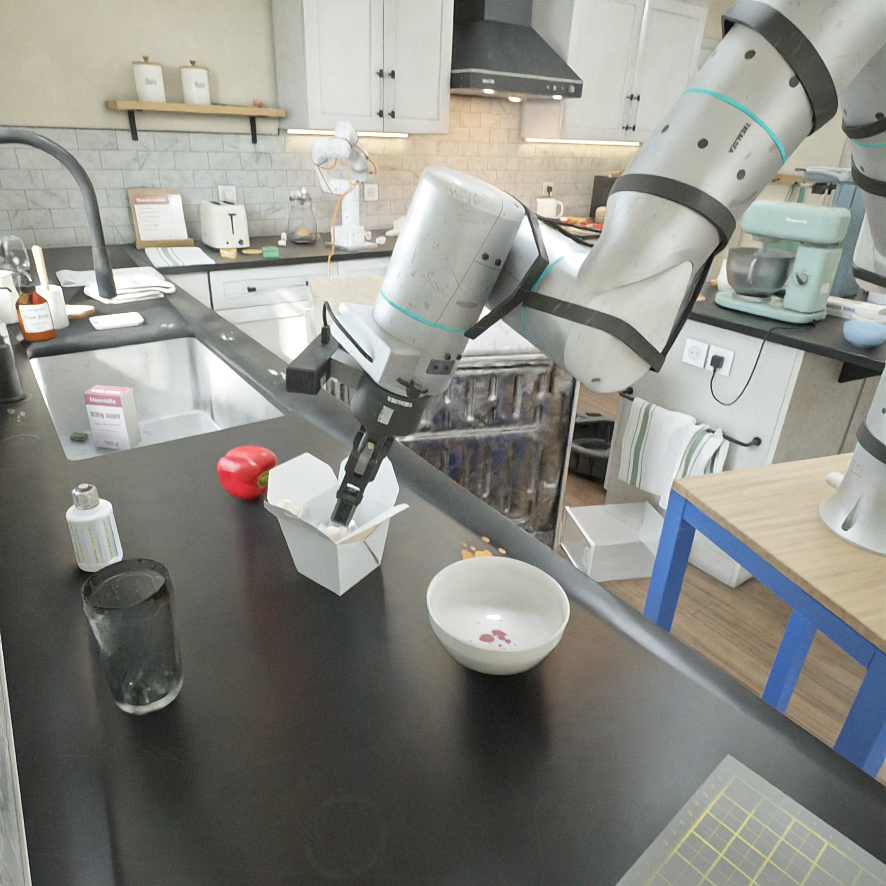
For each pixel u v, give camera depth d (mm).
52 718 593
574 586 795
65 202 2722
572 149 4225
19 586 758
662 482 2333
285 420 1215
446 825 514
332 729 593
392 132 3115
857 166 700
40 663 652
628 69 3800
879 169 672
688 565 2380
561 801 537
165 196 2872
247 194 3140
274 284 2775
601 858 495
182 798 527
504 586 739
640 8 3681
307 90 2793
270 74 3004
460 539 879
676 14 3865
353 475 628
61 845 490
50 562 801
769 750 589
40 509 909
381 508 797
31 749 563
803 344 1851
